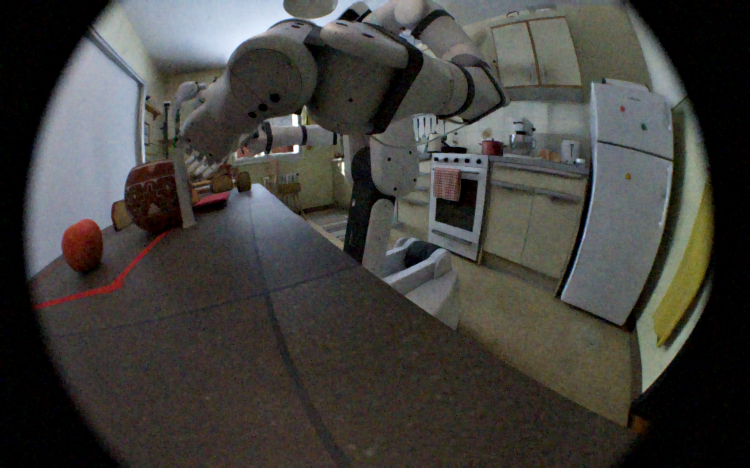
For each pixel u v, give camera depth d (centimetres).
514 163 113.4
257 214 33.9
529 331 80.9
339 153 328.8
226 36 121.5
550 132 116.6
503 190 124.9
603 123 50.3
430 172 178.8
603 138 53.5
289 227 25.9
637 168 39.0
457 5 103.8
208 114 15.2
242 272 14.7
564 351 60.3
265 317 10.0
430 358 7.6
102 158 29.8
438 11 23.9
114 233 26.4
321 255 17.9
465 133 190.5
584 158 97.0
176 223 29.7
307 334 9.1
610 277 61.1
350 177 64.0
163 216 25.1
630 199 46.7
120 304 7.5
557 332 73.3
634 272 46.2
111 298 7.6
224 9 79.0
